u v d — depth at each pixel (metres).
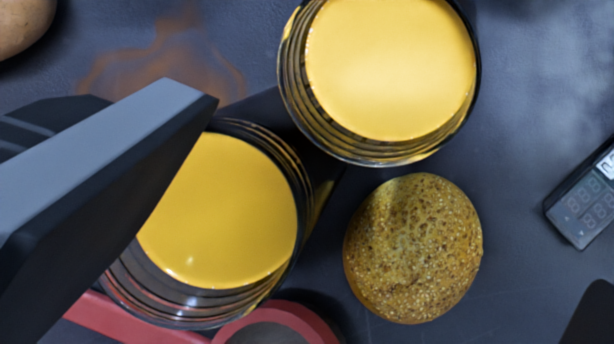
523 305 0.325
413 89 0.219
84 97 0.070
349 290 0.329
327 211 0.324
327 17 0.217
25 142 0.058
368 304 0.300
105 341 0.338
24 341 0.057
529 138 0.314
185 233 0.229
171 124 0.064
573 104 0.310
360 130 0.221
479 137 0.315
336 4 0.216
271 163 0.225
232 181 0.226
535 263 0.322
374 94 0.220
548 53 0.308
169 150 0.066
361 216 0.300
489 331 0.328
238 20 0.314
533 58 0.309
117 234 0.067
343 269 0.328
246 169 0.225
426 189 0.298
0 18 0.275
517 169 0.316
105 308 0.320
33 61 0.321
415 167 0.319
